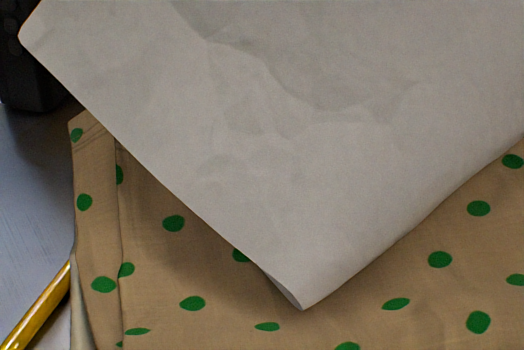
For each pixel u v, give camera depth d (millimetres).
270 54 422
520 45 434
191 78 428
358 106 412
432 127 412
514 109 429
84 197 450
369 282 410
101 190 450
